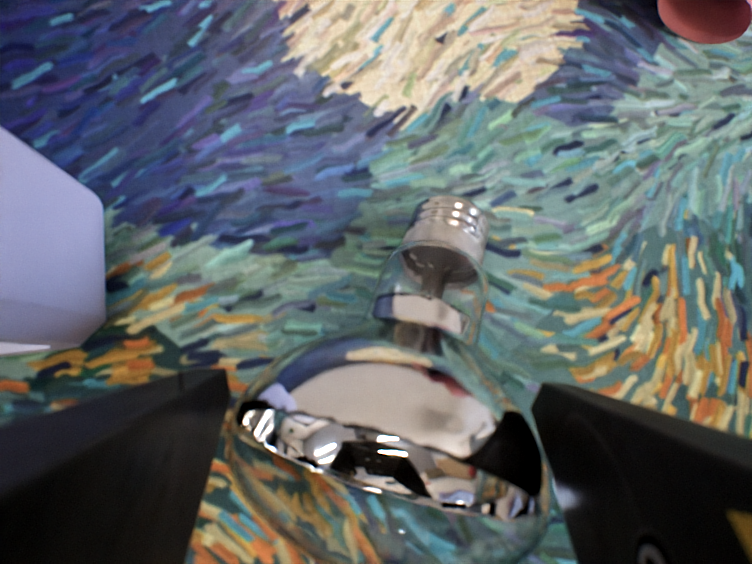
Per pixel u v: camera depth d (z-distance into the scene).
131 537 0.058
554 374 0.166
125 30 0.172
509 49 0.187
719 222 0.183
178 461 0.074
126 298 0.155
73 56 0.168
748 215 0.185
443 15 0.187
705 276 0.178
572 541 0.089
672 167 0.185
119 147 0.164
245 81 0.173
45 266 0.109
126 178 0.162
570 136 0.183
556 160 0.180
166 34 0.173
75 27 0.170
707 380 0.171
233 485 0.149
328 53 0.179
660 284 0.176
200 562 0.144
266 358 0.157
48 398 0.147
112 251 0.157
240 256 0.162
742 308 0.178
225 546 0.146
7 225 0.097
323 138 0.172
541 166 0.179
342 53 0.179
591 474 0.083
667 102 0.190
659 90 0.191
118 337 0.153
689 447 0.061
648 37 0.195
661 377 0.170
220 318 0.157
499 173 0.177
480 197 0.175
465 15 0.188
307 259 0.164
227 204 0.164
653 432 0.068
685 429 0.068
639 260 0.177
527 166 0.179
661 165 0.185
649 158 0.185
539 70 0.187
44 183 0.112
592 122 0.185
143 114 0.167
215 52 0.174
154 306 0.156
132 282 0.156
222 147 0.168
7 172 0.099
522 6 0.192
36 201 0.108
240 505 0.148
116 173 0.162
